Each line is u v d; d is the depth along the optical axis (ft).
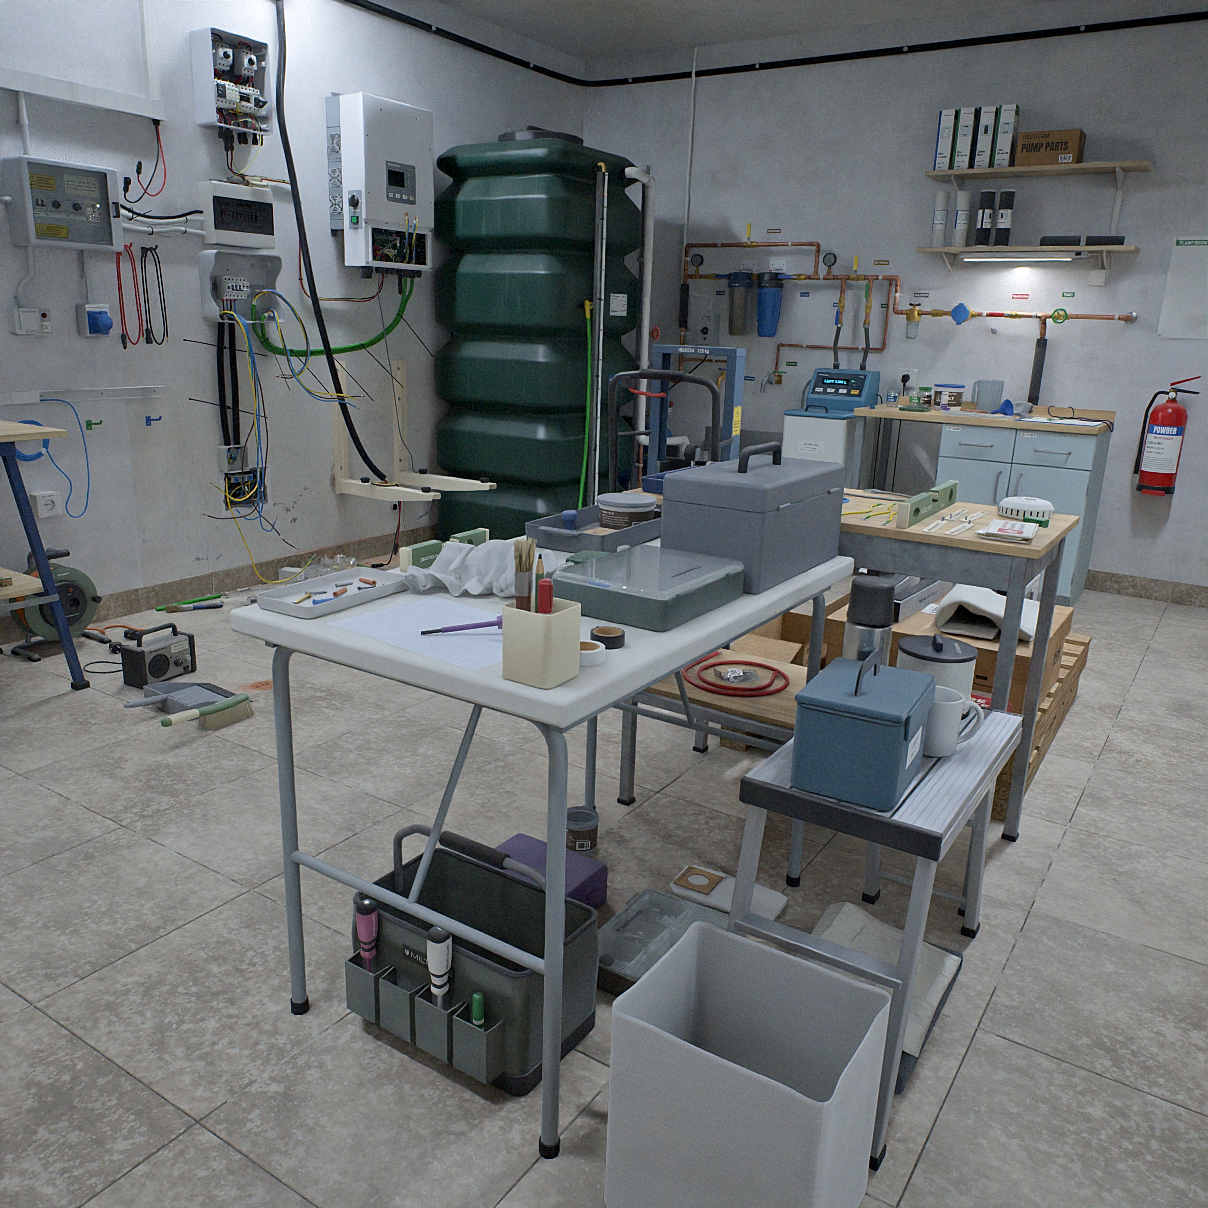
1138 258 14.406
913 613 8.824
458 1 15.264
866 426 16.438
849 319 16.855
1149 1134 4.990
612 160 15.395
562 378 15.226
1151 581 15.157
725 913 6.740
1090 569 15.607
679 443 17.558
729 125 17.281
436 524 17.314
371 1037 5.476
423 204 14.792
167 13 11.848
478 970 5.024
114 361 12.060
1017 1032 5.687
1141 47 13.864
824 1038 4.530
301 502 14.814
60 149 11.117
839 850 7.603
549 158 14.375
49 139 11.003
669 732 9.684
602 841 7.617
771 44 16.604
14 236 10.799
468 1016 5.124
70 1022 5.513
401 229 14.522
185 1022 5.543
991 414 14.547
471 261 15.582
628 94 18.185
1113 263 14.589
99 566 12.362
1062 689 9.556
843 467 6.327
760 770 5.075
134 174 11.860
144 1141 4.746
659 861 7.362
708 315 17.984
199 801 8.024
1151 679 11.652
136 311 12.179
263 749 9.009
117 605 12.611
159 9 11.761
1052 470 14.020
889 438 16.555
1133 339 14.653
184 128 12.276
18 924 6.363
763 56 16.717
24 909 6.522
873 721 4.589
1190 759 9.467
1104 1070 5.415
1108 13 13.988
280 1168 4.622
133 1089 5.058
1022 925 6.730
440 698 10.347
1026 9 14.516
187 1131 4.812
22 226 10.640
